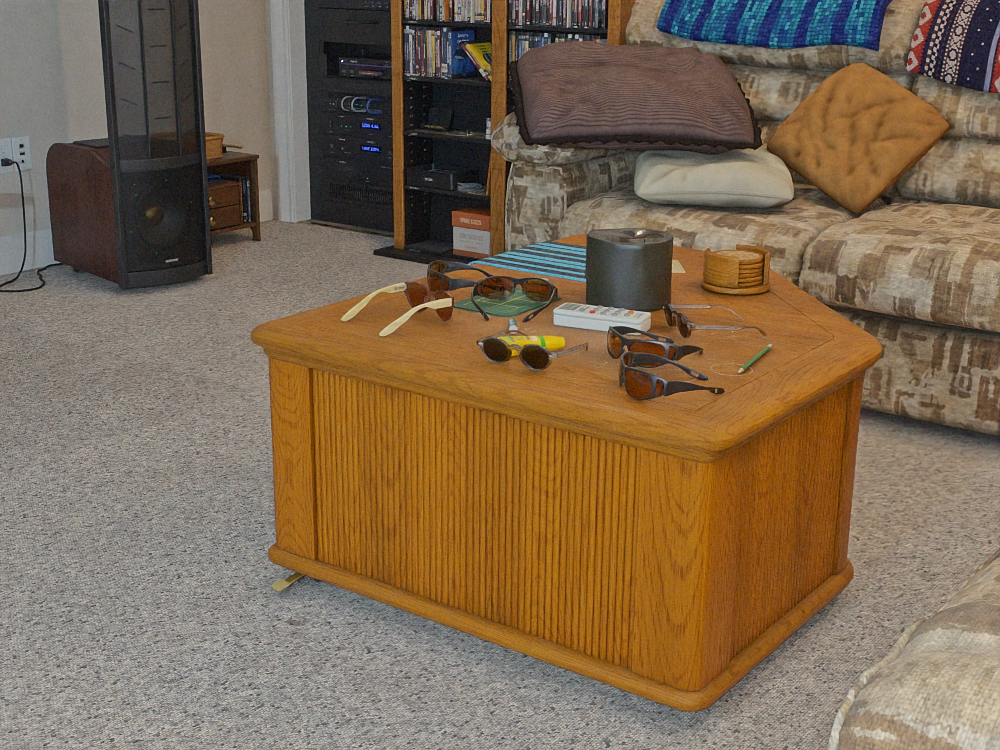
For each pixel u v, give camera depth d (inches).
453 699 82.26
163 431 126.90
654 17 160.63
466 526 85.59
